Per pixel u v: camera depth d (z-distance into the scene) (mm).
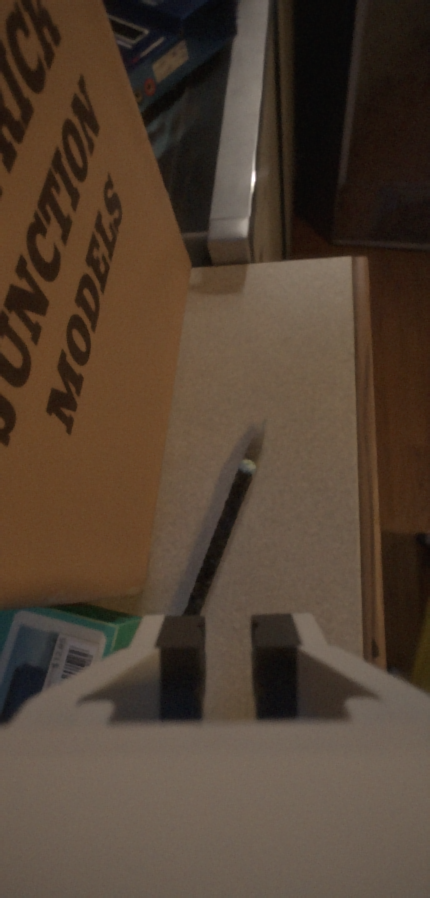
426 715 52
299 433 252
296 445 249
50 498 145
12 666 196
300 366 268
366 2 826
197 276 314
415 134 1027
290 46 931
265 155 593
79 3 156
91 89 166
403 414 1177
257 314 290
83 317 164
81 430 165
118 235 193
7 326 122
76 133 156
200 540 240
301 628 80
